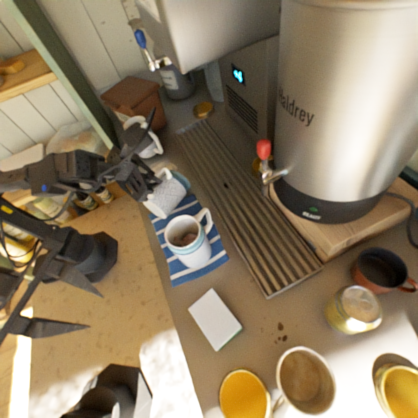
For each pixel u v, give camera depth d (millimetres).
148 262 799
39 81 649
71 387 629
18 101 913
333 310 379
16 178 431
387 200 450
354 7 183
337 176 332
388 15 179
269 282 497
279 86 319
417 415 338
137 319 697
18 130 985
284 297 478
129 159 457
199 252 487
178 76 919
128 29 894
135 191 476
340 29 202
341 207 390
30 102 936
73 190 429
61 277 314
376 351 402
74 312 748
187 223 528
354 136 272
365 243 508
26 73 683
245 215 603
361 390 378
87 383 619
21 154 941
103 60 932
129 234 882
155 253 596
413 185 484
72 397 615
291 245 516
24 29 563
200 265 540
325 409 307
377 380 373
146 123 437
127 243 861
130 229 895
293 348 350
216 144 758
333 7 192
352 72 221
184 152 792
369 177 324
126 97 772
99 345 676
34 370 672
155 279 759
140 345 655
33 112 960
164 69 902
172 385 588
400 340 404
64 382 639
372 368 390
